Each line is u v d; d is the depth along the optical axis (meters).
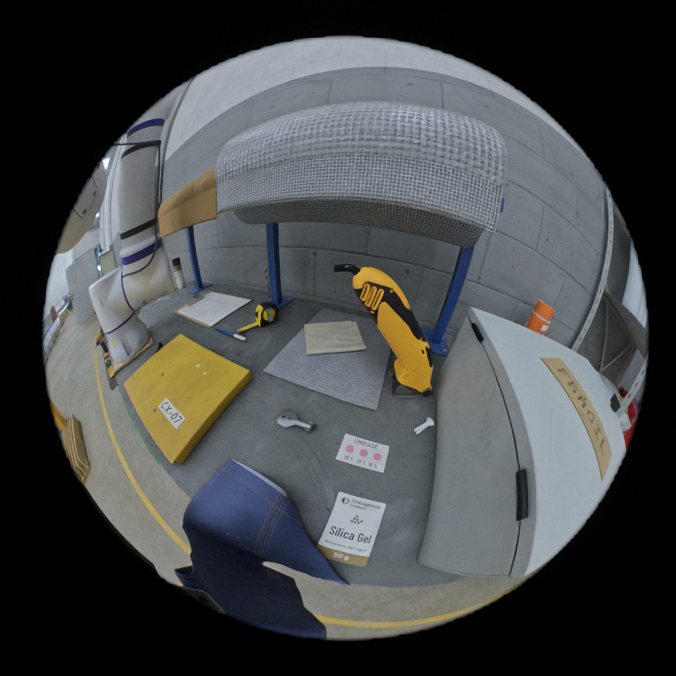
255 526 0.133
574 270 0.275
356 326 0.548
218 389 0.301
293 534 0.130
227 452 0.226
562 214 0.203
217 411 0.272
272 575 0.082
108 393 0.699
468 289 0.530
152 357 0.324
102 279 0.163
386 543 0.138
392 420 0.317
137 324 0.347
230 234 0.693
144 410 0.206
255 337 0.485
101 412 0.504
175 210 0.336
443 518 0.135
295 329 0.533
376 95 0.210
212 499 0.150
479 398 0.195
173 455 0.169
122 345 0.280
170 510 0.359
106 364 0.498
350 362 0.433
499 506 0.072
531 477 0.060
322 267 0.667
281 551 0.109
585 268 0.231
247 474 0.201
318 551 0.118
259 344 0.462
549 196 0.201
